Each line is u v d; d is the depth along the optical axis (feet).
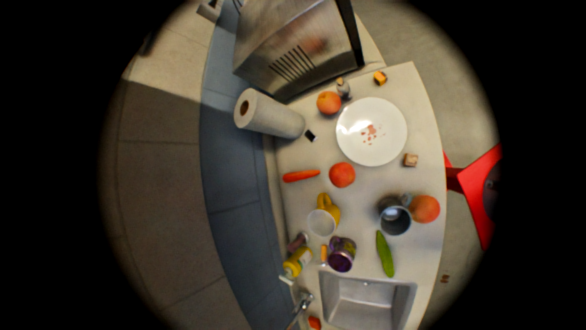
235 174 1.280
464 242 1.914
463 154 2.007
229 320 0.793
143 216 0.538
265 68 1.081
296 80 1.357
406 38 2.308
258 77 1.195
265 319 1.126
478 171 0.657
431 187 0.809
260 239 1.411
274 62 1.021
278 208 1.681
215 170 1.094
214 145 1.106
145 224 0.538
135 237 0.461
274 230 1.632
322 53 0.962
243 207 1.303
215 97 1.119
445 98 2.108
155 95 0.625
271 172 1.668
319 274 1.504
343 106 1.217
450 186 1.480
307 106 1.454
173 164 0.774
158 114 0.665
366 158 1.105
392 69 0.878
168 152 0.743
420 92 0.776
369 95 1.053
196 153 0.949
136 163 0.537
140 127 0.556
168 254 0.617
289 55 0.959
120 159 0.444
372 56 1.074
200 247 0.842
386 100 0.925
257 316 1.057
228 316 0.804
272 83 1.347
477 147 1.732
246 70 1.048
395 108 0.891
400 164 0.966
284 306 1.455
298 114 1.402
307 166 1.516
